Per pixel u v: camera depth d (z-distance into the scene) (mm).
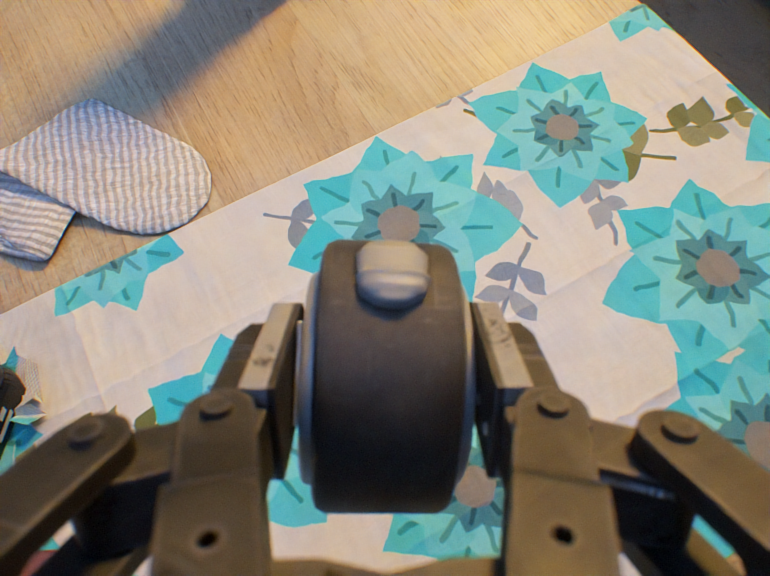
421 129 355
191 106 372
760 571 68
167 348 303
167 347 303
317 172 345
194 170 346
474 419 117
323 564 66
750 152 335
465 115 357
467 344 118
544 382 105
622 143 343
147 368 299
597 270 310
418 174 341
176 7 410
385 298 110
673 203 325
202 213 338
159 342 305
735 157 335
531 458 80
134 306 314
